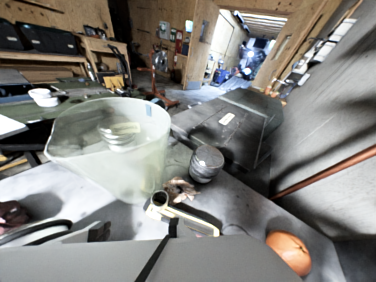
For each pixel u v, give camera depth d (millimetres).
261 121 635
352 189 252
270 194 521
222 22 4088
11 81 808
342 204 252
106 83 1239
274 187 525
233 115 615
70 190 199
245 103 853
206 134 417
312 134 500
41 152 1144
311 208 310
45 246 64
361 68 464
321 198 301
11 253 59
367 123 308
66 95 1059
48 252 58
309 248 208
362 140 294
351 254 194
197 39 2976
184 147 346
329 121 450
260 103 951
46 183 200
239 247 58
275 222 231
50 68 2169
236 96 963
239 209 236
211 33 3166
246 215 230
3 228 131
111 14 4333
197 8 2514
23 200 176
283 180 494
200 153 224
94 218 177
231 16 4345
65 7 2058
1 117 254
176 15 3575
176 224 98
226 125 507
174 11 3552
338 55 750
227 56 5963
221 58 5524
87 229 95
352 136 325
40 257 55
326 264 195
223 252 55
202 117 518
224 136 432
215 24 3080
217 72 5530
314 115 579
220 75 5493
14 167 990
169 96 3087
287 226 230
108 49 2468
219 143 390
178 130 418
